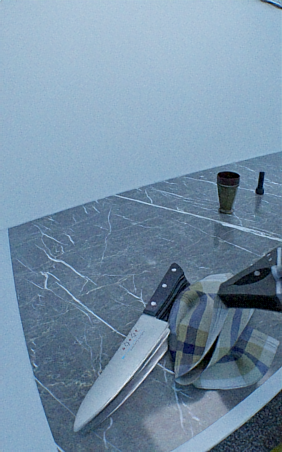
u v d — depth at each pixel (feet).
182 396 0.934
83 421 0.749
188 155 3.125
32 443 0.759
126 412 0.887
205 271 1.612
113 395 0.840
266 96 3.387
